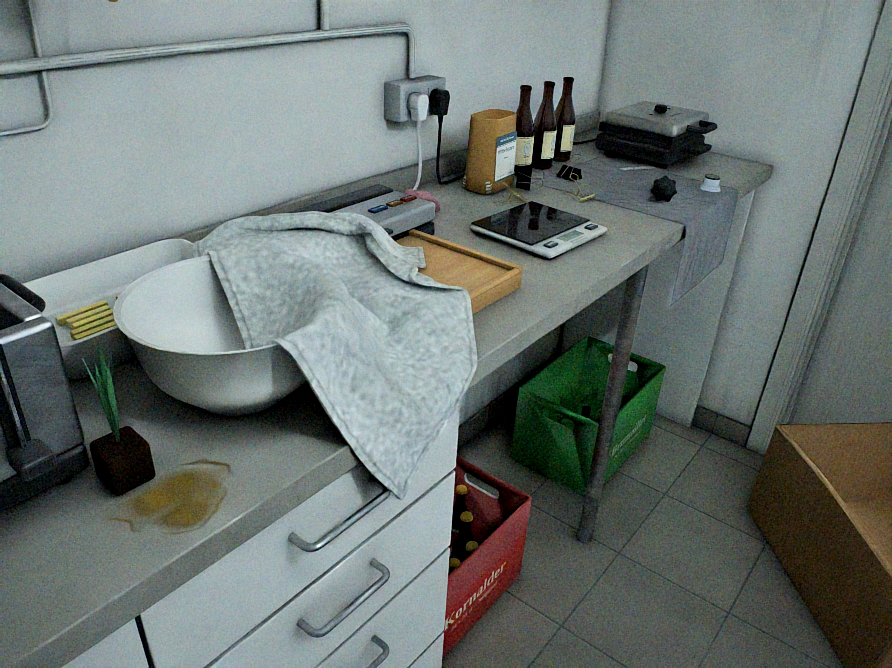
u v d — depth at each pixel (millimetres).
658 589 1741
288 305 855
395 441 837
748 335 2125
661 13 1939
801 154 1845
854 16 1653
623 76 2076
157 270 849
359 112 1382
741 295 2094
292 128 1265
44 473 620
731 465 2176
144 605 613
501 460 2153
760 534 1919
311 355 728
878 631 1444
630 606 1692
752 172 1823
